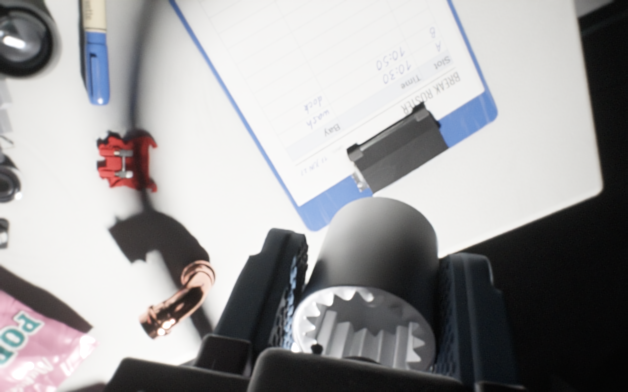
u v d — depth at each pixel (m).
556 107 0.516
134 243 0.445
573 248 1.472
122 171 0.426
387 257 0.135
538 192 0.533
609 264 1.517
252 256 0.131
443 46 0.469
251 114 0.440
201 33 0.417
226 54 0.425
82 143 0.418
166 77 0.423
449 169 0.503
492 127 0.504
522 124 0.511
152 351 0.470
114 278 0.448
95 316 0.451
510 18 0.484
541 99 0.510
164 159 0.436
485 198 0.519
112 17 0.404
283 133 0.451
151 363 0.097
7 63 0.385
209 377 0.095
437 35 0.465
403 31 0.457
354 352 0.151
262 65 0.434
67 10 0.395
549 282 1.478
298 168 0.461
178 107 0.430
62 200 0.424
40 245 0.427
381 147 0.469
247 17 0.423
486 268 0.130
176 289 0.463
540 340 1.516
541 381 1.551
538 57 0.499
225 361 0.104
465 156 0.504
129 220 0.440
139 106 0.422
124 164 0.428
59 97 0.407
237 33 0.424
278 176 0.459
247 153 0.452
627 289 1.555
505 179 0.520
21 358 0.406
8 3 0.372
